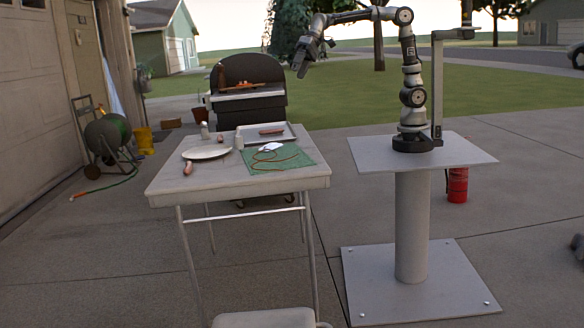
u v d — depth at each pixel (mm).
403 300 1586
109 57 5271
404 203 1585
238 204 2650
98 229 2491
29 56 3137
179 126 5830
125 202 2947
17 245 2304
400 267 1695
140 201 2947
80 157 4008
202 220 1268
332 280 1791
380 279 1746
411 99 1460
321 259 1975
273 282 1807
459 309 1492
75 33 3782
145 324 1550
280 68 2374
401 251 1665
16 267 2031
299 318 1063
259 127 1954
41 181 3196
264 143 1608
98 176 3563
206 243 2224
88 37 4127
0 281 1886
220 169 1323
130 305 1680
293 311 1090
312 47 1348
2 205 2619
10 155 2788
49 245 2291
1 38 2731
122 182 3441
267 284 1794
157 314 1613
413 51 1428
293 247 2115
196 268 1967
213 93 2367
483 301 1521
